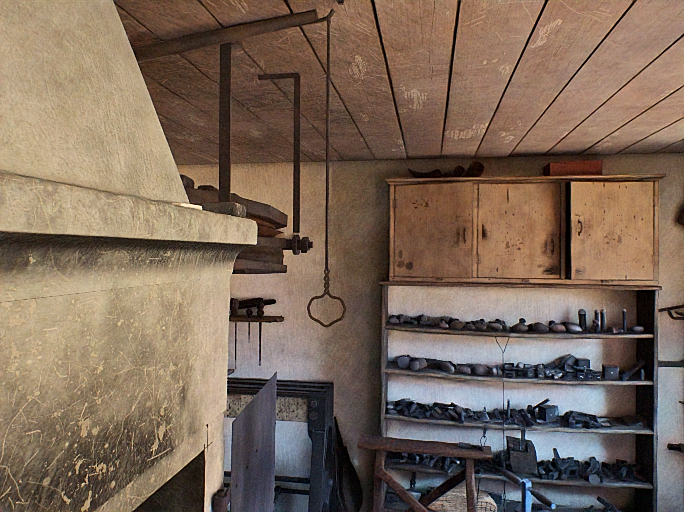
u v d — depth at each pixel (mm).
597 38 1460
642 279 2877
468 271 2974
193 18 1353
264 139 2799
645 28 1394
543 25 1380
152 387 817
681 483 3078
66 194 536
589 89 1912
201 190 1419
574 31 1416
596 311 3030
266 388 1498
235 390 2967
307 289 3478
